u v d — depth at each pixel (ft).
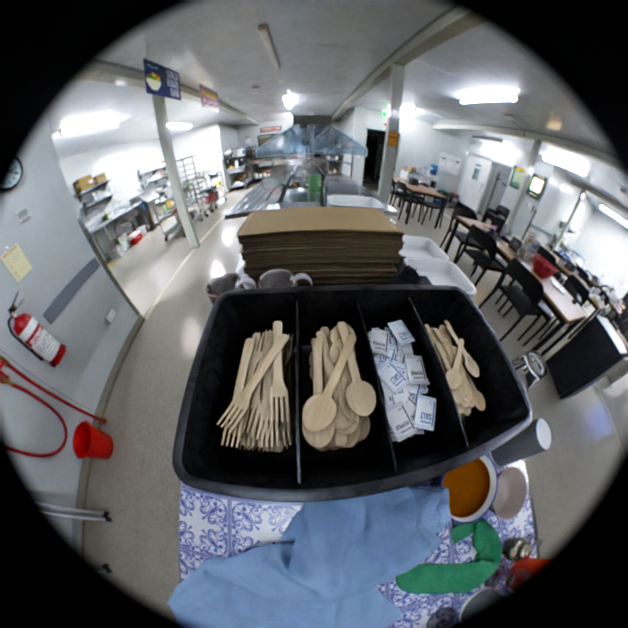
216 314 0.942
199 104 6.510
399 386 0.824
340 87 6.752
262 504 0.649
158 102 3.054
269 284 1.457
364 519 0.555
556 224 7.850
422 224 11.059
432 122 10.549
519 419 0.519
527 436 0.511
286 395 0.755
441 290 1.101
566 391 2.617
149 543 1.134
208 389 0.749
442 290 1.101
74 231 2.115
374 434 0.761
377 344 0.988
